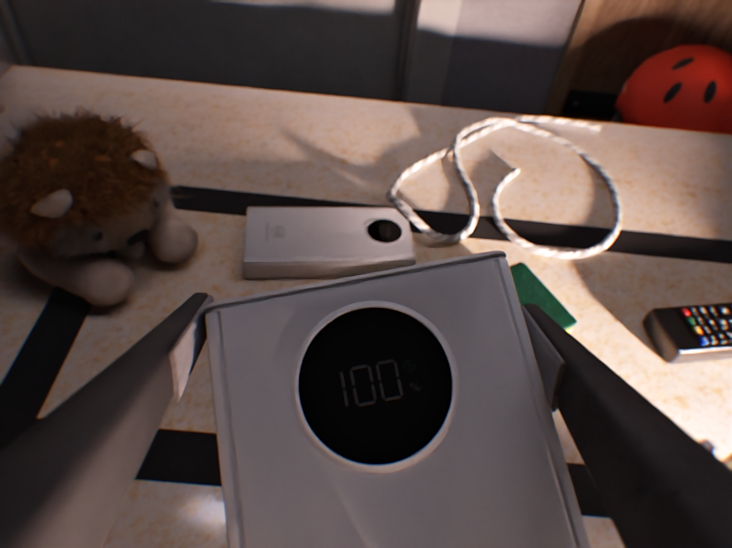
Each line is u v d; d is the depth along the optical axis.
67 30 1.146
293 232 0.474
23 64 1.176
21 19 1.135
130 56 1.181
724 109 0.772
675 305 0.485
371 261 0.461
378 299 0.118
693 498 0.070
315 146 0.603
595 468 0.091
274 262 0.451
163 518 0.328
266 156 0.582
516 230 0.535
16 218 0.385
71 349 0.402
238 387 0.112
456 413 0.111
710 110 0.774
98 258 0.420
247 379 0.113
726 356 0.441
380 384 0.112
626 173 0.619
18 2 1.109
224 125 0.615
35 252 0.417
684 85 0.788
